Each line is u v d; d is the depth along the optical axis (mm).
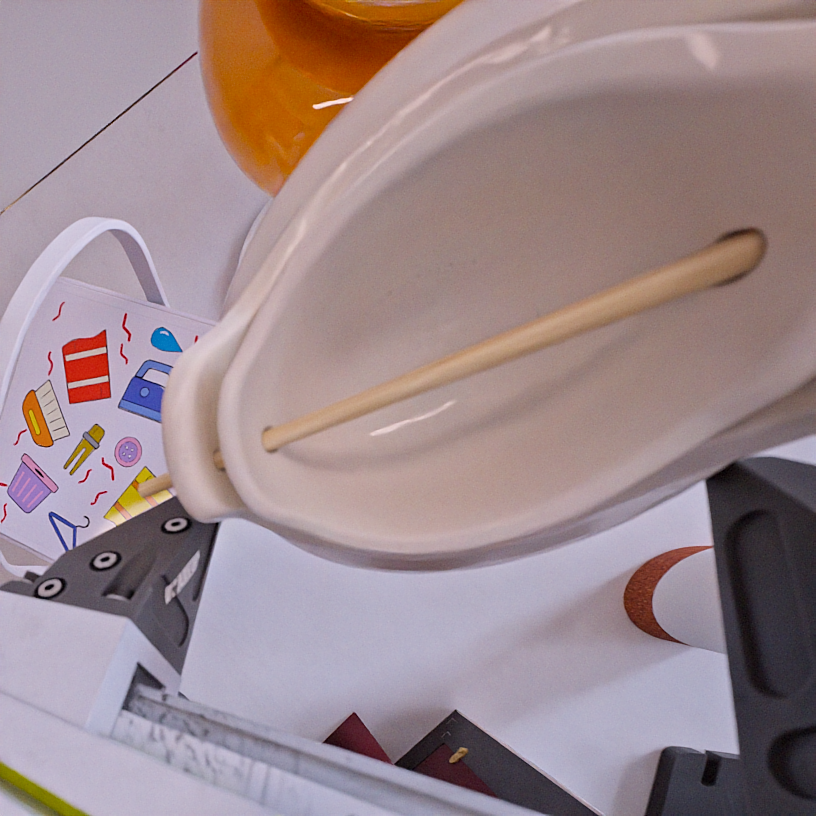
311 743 56
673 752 273
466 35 50
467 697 314
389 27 125
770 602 52
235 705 378
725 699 266
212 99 163
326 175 61
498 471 63
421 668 322
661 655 273
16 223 384
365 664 336
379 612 327
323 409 63
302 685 355
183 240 337
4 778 67
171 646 84
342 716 347
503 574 296
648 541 267
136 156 340
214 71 156
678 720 275
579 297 56
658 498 62
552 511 52
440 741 304
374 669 334
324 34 132
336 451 83
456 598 308
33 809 57
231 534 357
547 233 54
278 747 58
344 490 77
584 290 55
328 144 64
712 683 267
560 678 293
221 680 379
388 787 50
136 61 308
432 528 63
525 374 65
